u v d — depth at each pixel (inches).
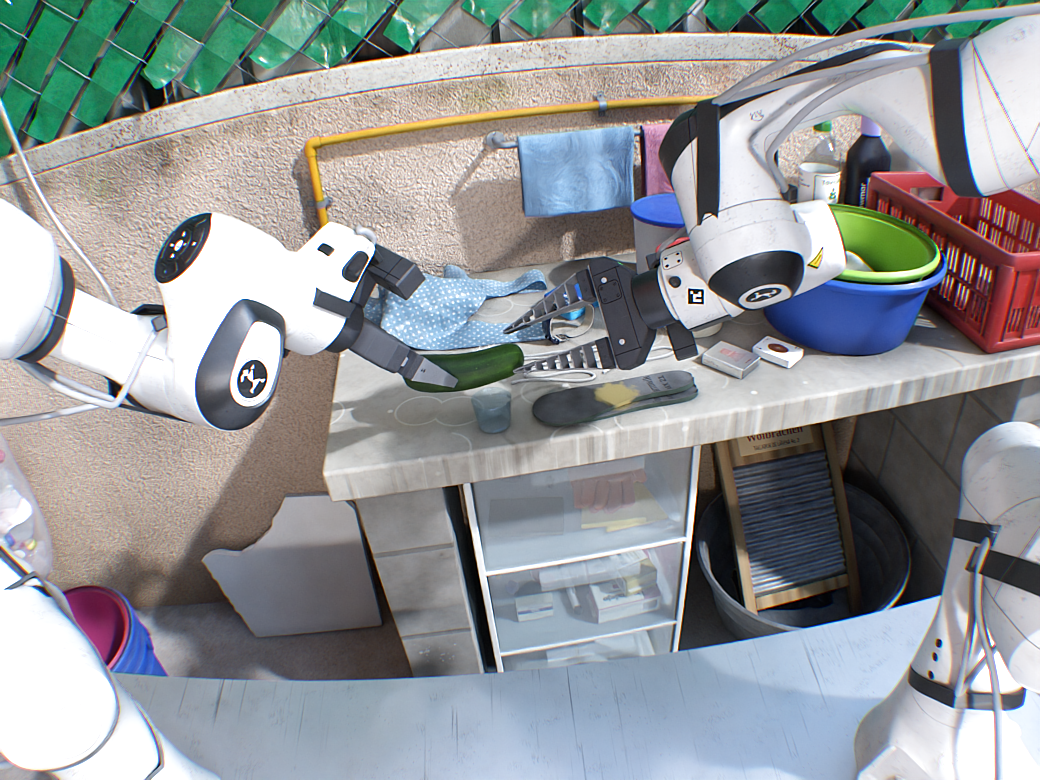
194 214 45.23
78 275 45.79
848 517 58.87
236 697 30.26
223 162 43.68
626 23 49.61
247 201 45.47
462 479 33.73
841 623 31.01
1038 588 14.34
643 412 34.42
